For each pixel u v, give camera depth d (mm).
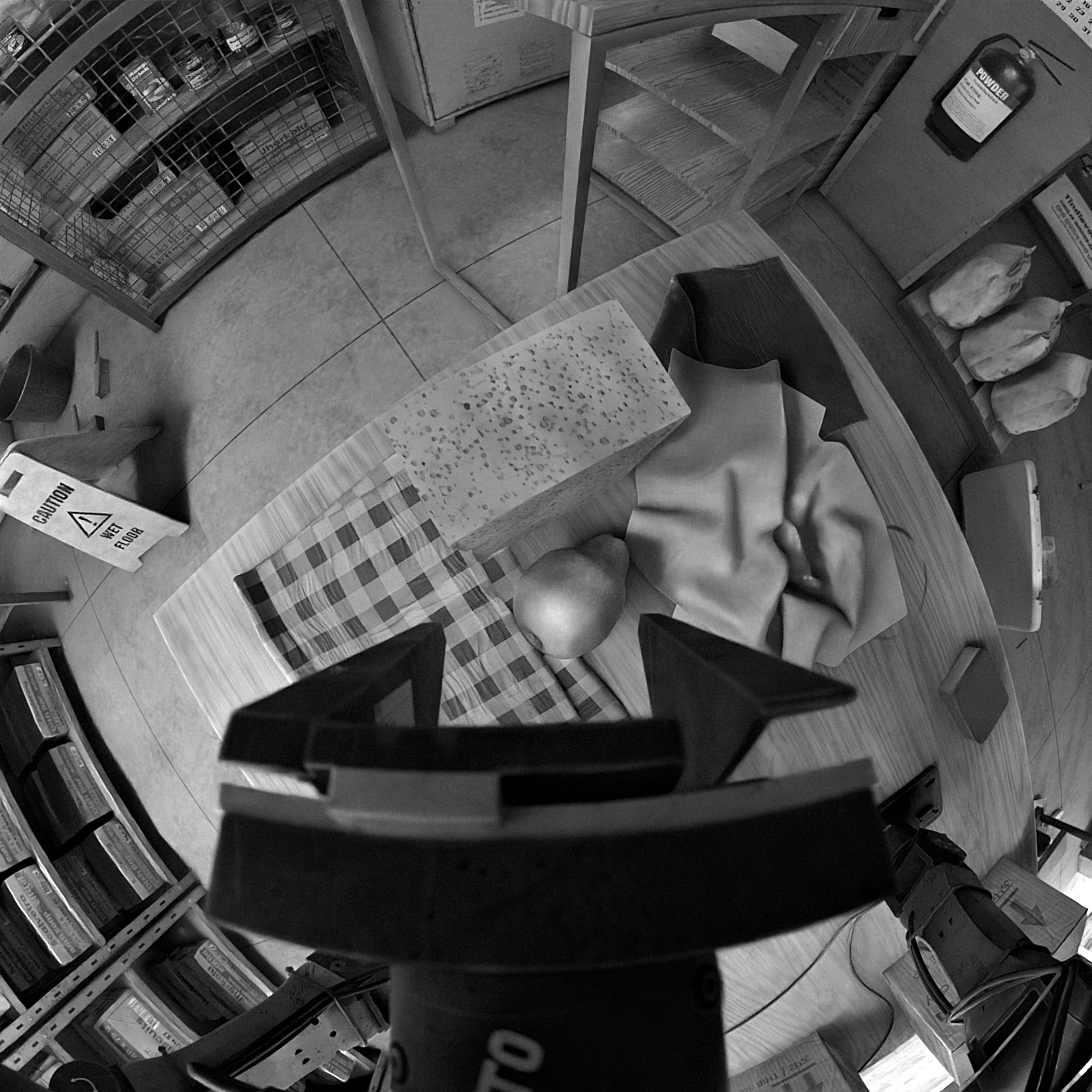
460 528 205
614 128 965
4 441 1116
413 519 389
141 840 1047
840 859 50
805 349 397
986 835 387
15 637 1168
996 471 969
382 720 95
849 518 384
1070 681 1196
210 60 535
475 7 732
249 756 64
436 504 205
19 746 907
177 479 1190
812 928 384
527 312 1207
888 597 391
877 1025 378
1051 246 1227
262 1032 163
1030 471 830
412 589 388
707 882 51
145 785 1164
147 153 784
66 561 1179
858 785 58
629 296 398
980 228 764
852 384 396
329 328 1203
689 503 379
